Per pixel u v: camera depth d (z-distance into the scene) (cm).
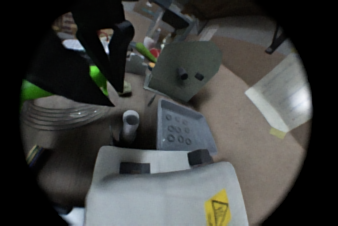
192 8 34.4
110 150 6.1
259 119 14.3
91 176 7.6
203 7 27.7
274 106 11.4
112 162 5.6
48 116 6.9
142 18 96.7
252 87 16.6
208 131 24.4
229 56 24.1
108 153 5.9
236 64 21.5
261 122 13.7
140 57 23.6
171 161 8.4
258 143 13.3
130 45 47.9
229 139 20.2
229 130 20.9
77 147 8.6
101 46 5.8
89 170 7.9
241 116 18.6
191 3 29.4
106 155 5.7
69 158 7.2
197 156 8.3
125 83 17.4
